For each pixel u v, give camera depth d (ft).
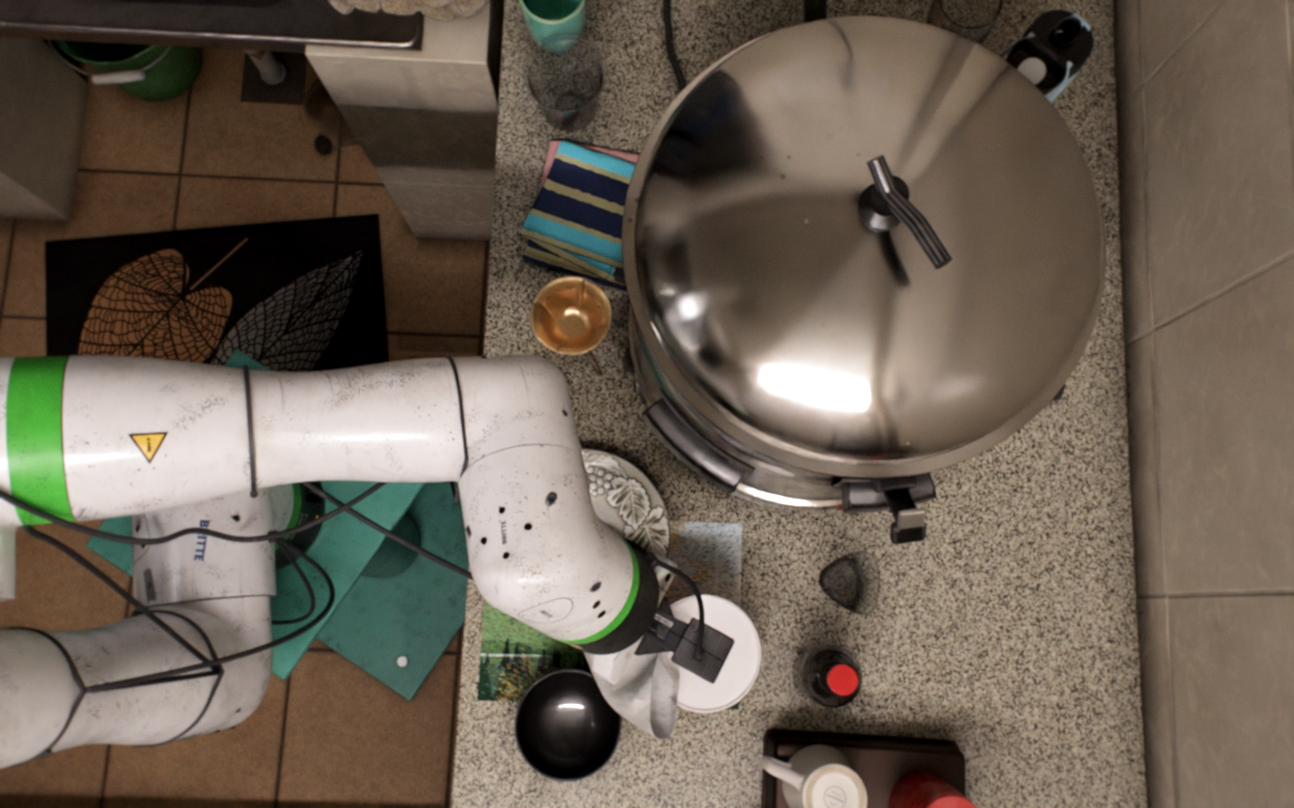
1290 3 3.569
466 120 5.579
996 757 4.320
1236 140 3.849
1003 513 4.493
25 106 6.796
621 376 4.575
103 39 5.034
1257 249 3.687
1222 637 3.812
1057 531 4.483
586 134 4.767
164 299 7.260
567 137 4.764
